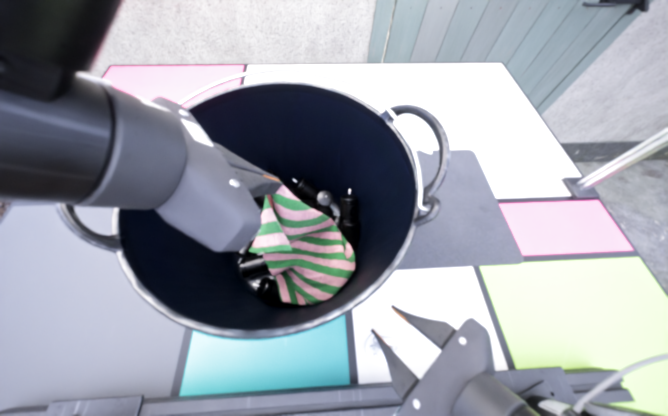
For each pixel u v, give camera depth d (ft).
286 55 3.340
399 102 2.462
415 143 2.179
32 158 0.259
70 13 0.220
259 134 1.436
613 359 1.371
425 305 1.492
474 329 0.762
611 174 1.743
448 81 2.661
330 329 1.414
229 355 1.338
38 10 0.203
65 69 0.256
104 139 0.307
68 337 1.364
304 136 1.489
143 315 1.429
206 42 3.136
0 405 1.210
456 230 1.745
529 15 3.044
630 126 5.007
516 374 1.199
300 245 1.304
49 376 1.273
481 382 0.640
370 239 1.377
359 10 2.927
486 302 1.509
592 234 1.763
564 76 3.835
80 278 1.526
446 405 0.658
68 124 0.276
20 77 0.237
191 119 0.549
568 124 4.847
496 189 1.945
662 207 5.381
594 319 1.474
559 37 3.302
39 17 0.206
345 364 1.330
